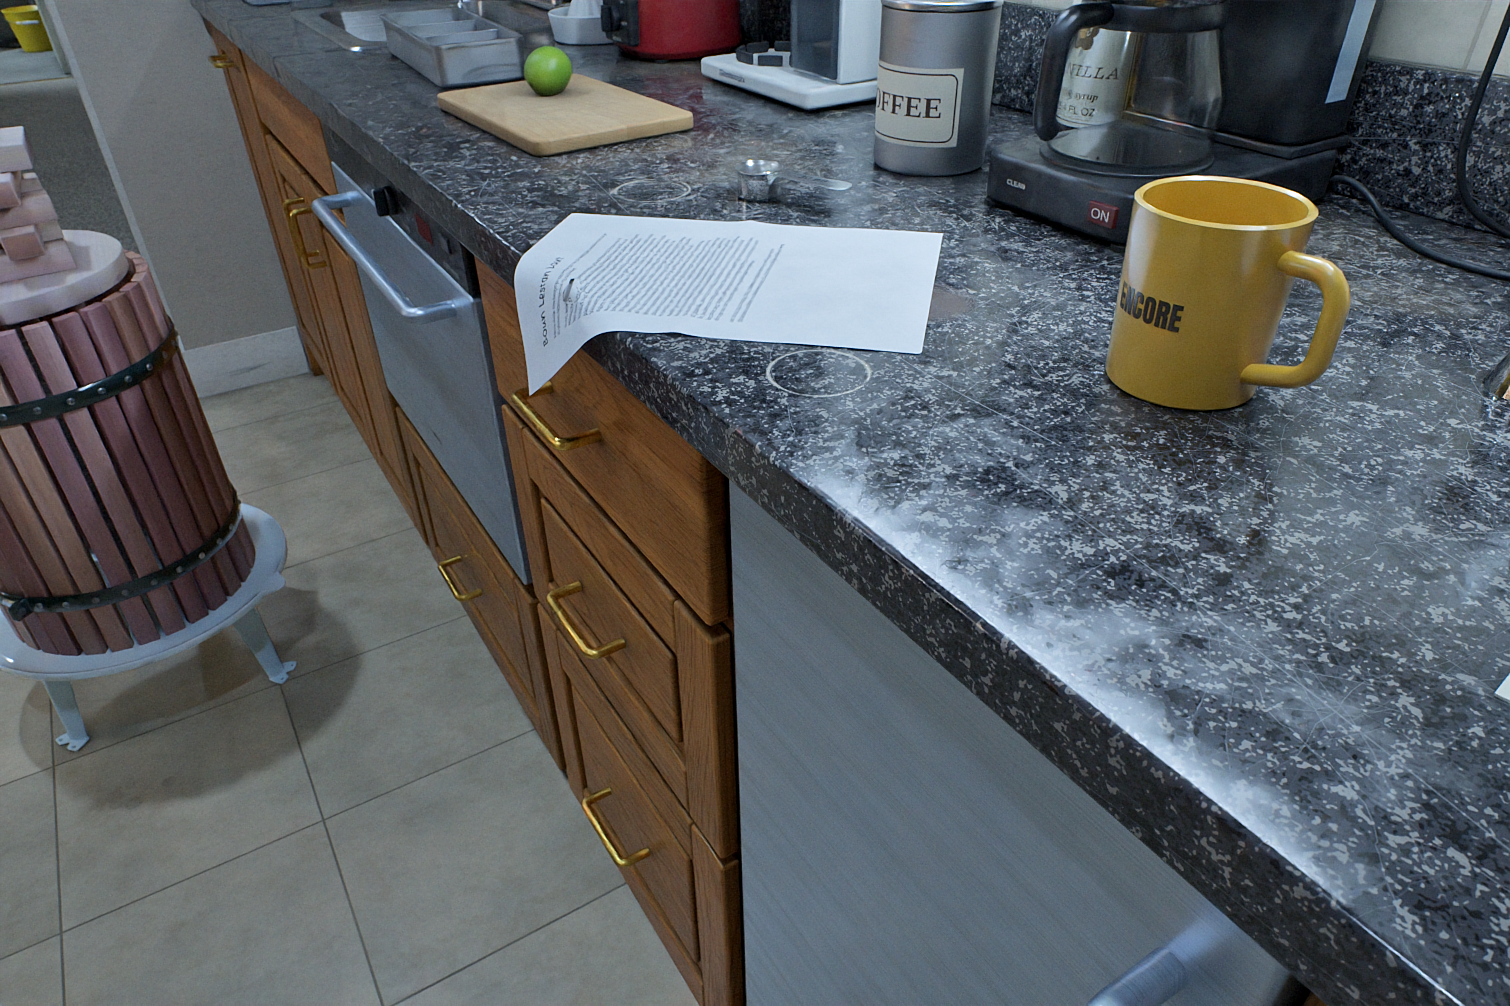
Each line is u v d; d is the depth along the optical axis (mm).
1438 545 412
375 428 1903
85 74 2092
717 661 706
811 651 566
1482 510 433
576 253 715
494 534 1203
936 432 496
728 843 825
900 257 698
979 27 799
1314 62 705
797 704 606
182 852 1378
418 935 1268
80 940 1269
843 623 522
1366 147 774
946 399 525
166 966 1238
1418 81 730
